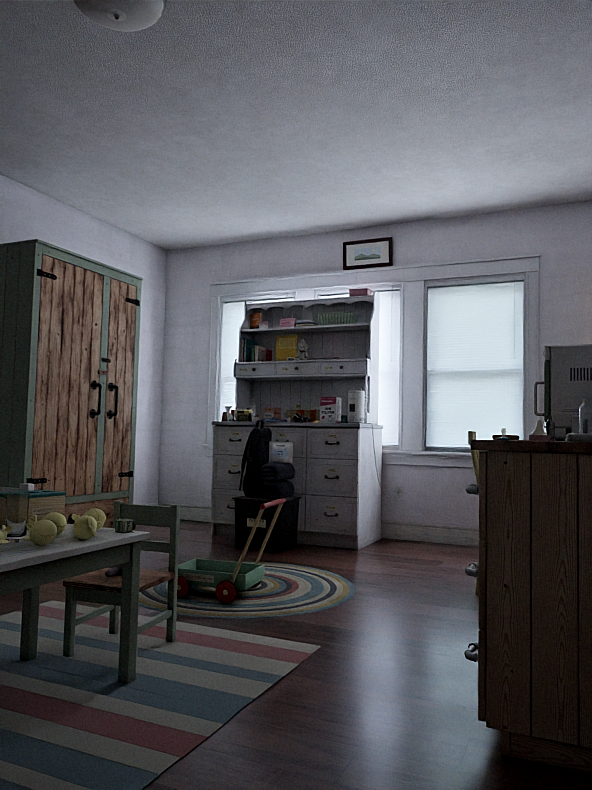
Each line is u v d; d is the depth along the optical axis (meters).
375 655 2.382
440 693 2.043
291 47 2.896
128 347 4.757
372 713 1.884
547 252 4.769
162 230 5.588
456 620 2.861
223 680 2.100
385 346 5.250
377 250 5.298
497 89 3.205
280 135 3.754
